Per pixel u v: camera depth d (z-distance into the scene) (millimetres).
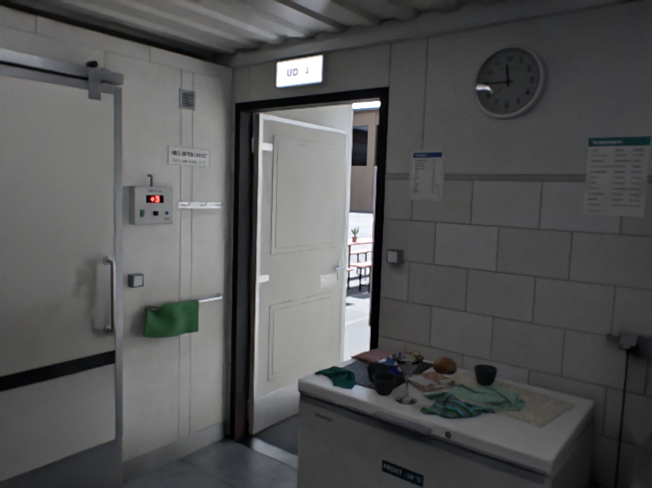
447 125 2443
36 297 2383
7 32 2283
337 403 2053
